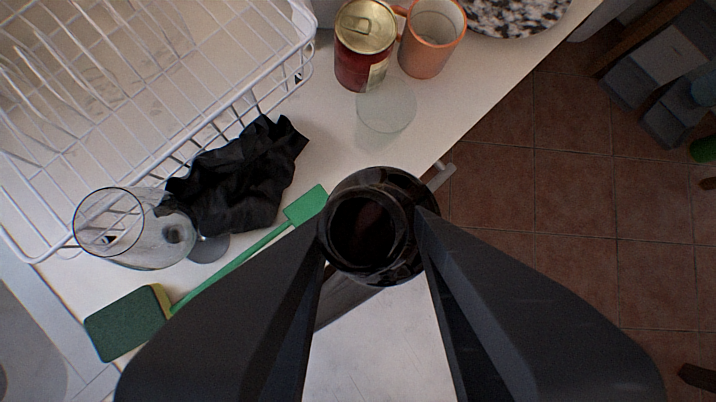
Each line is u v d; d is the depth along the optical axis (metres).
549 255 1.482
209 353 0.059
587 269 1.483
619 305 1.469
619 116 1.604
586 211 1.522
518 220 1.495
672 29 1.347
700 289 1.505
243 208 0.487
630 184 1.556
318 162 0.543
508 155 1.537
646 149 1.588
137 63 0.548
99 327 0.457
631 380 0.053
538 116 1.575
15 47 0.439
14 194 0.505
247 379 0.057
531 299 0.070
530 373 0.054
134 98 0.539
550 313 0.066
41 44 0.522
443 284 0.105
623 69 1.630
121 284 0.497
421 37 0.581
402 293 0.591
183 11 0.566
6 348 0.647
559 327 0.062
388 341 0.578
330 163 0.544
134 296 0.464
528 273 0.079
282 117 0.531
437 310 0.106
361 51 0.459
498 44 0.596
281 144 0.525
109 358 0.452
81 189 0.513
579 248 1.495
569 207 1.520
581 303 0.068
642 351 0.056
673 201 1.558
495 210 1.495
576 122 1.584
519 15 0.598
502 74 0.587
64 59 0.510
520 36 0.574
